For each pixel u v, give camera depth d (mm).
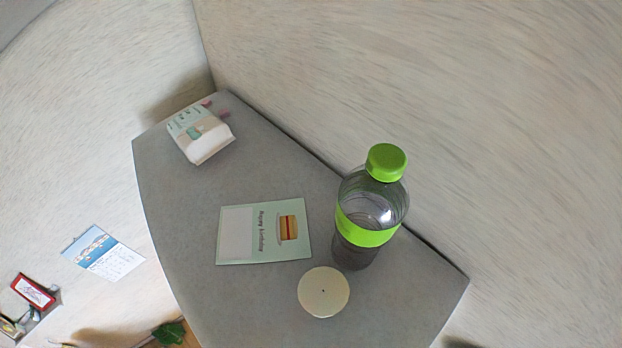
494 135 147
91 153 496
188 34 563
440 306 227
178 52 576
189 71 645
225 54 508
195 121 434
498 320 225
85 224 557
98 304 713
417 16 145
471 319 287
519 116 120
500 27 98
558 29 60
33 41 160
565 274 109
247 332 218
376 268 275
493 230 188
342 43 226
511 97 119
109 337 854
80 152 458
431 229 276
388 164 135
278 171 399
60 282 468
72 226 503
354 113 279
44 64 232
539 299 146
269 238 309
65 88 331
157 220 327
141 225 802
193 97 714
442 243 270
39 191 342
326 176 388
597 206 71
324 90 299
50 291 399
